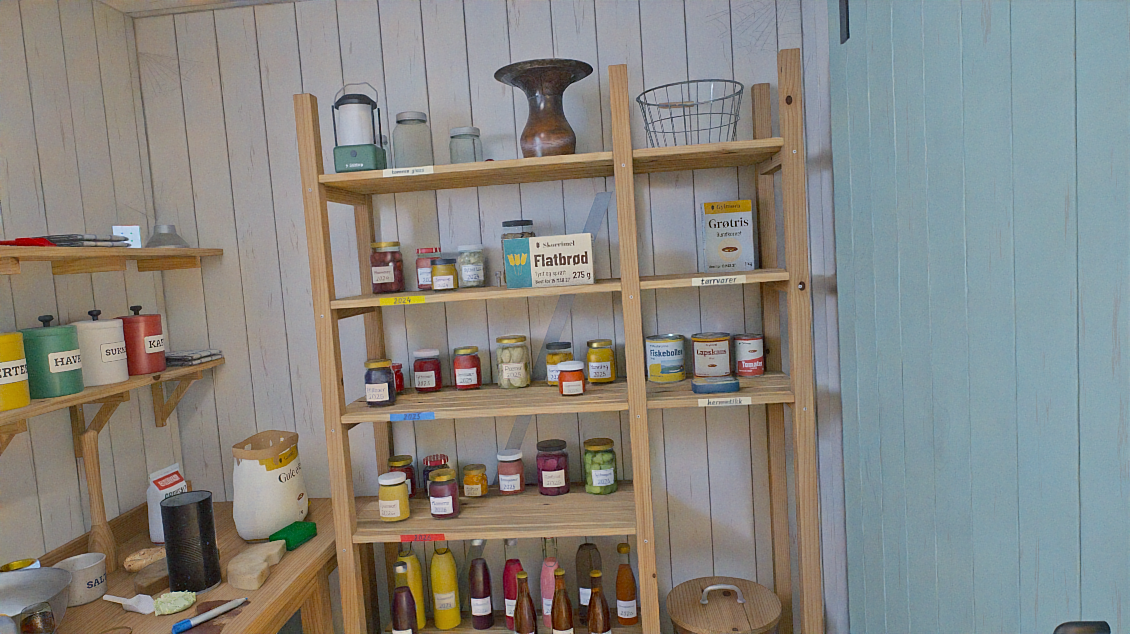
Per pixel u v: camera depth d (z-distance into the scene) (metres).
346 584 1.741
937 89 1.005
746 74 1.906
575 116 1.955
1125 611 0.679
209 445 2.131
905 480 1.215
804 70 1.887
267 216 2.055
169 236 1.934
